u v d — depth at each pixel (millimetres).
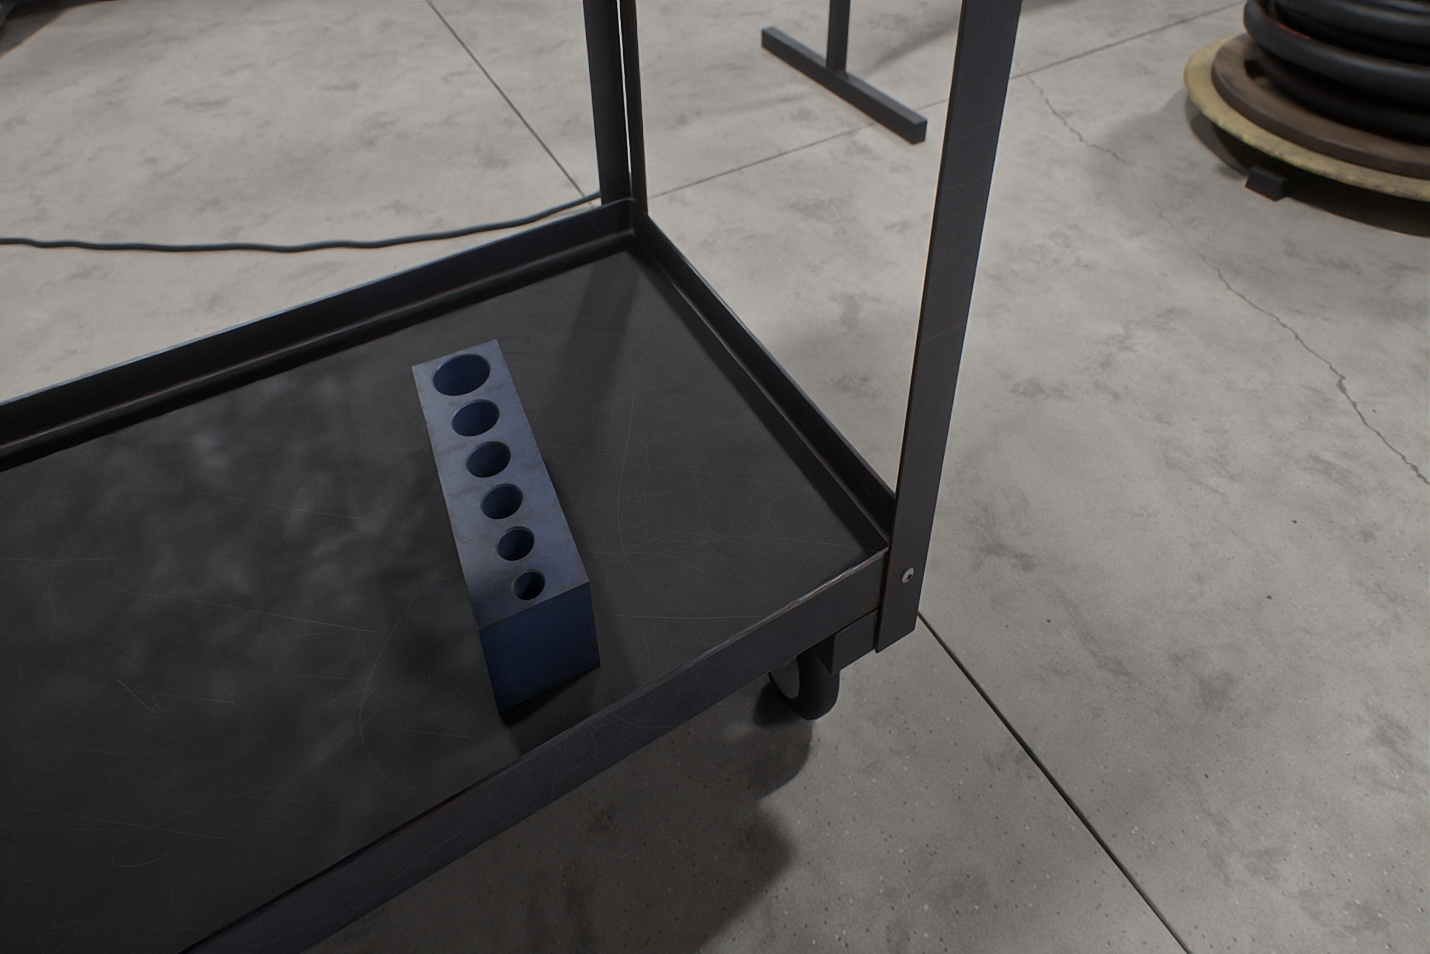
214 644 498
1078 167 1286
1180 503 799
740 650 461
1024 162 1303
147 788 437
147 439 630
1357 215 1159
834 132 1402
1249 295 1034
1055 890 561
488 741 449
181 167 1389
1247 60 1355
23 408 627
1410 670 667
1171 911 550
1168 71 1538
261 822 422
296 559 543
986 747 634
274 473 600
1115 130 1372
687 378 660
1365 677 664
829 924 551
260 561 542
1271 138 1200
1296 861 569
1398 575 732
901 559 498
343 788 433
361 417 640
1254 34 1250
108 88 1651
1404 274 1055
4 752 454
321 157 1398
